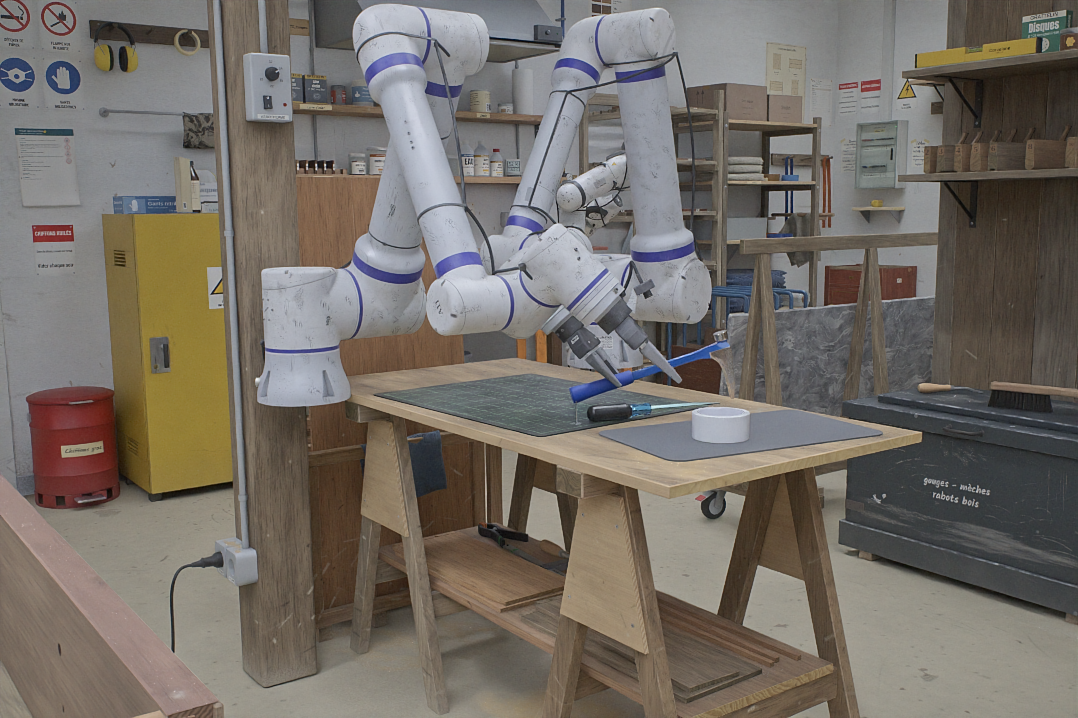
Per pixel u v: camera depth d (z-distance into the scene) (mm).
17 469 4253
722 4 6181
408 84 1984
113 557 3494
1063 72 3243
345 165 4925
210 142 4469
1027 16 3195
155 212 4254
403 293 2370
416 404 2260
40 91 4150
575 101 2495
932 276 6396
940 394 3354
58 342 4289
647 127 2504
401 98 1972
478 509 3146
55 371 4295
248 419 2427
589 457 1778
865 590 3125
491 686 2523
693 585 3179
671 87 6026
